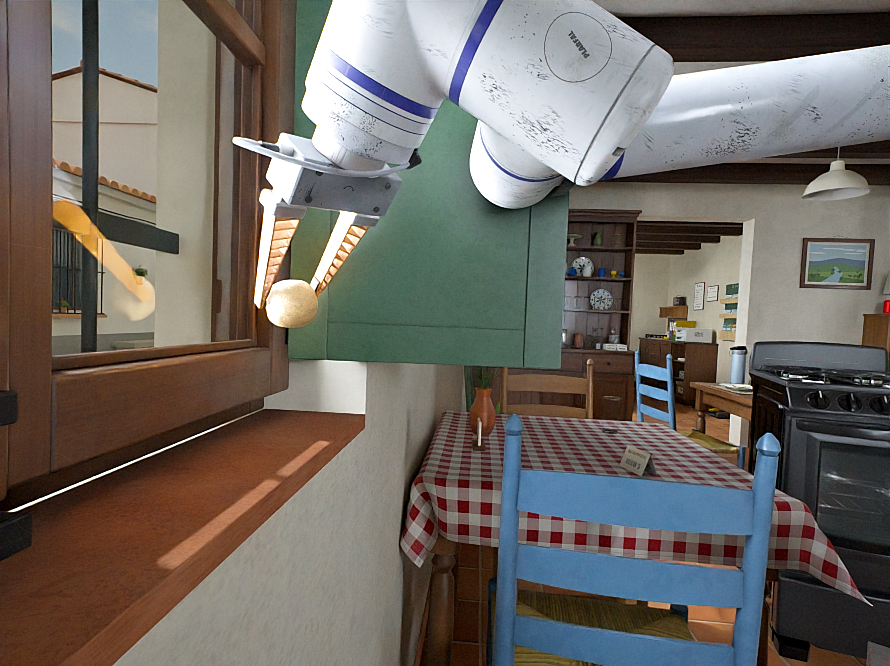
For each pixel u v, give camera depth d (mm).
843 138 484
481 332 585
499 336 586
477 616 1859
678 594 746
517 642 816
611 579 758
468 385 3254
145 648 238
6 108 243
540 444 1437
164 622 251
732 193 4671
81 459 313
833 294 4637
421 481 1073
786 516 1015
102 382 327
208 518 320
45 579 244
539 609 1128
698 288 7720
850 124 469
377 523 806
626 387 4375
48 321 284
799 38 2176
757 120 458
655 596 749
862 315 4623
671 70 325
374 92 350
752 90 452
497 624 816
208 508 336
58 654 193
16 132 261
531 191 477
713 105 452
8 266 247
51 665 187
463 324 586
